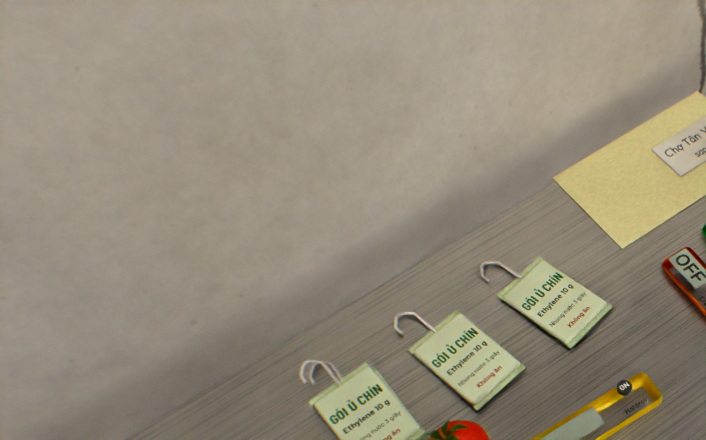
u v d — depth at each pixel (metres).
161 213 0.726
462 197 0.946
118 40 0.613
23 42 0.576
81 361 0.774
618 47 0.945
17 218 0.652
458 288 0.887
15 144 0.616
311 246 0.855
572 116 0.973
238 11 0.654
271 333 0.900
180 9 0.626
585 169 0.962
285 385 0.833
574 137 0.999
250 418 0.816
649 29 0.958
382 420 0.797
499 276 0.894
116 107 0.644
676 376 0.837
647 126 0.993
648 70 1.003
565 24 0.873
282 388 0.831
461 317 0.860
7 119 0.601
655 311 0.873
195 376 0.872
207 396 0.827
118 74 0.629
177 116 0.678
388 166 0.850
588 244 0.914
